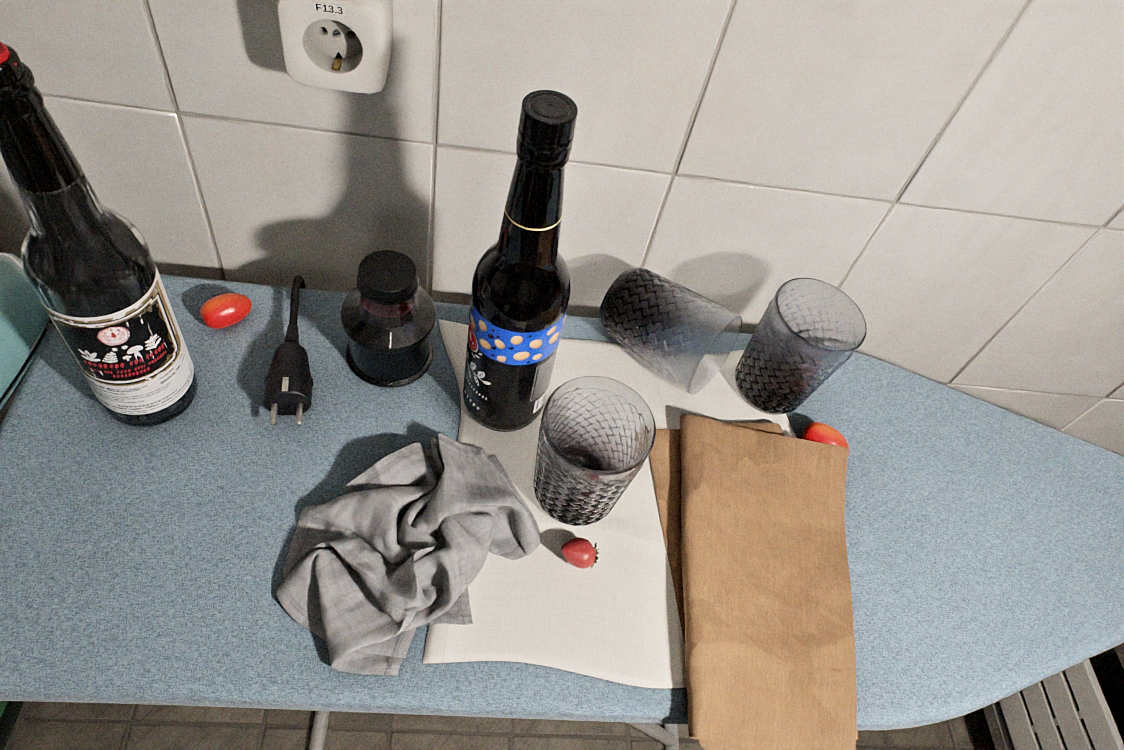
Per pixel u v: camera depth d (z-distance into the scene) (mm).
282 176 674
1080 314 819
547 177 455
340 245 741
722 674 541
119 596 530
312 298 703
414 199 695
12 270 619
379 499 564
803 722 544
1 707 1087
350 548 551
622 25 560
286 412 624
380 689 521
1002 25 560
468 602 562
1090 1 546
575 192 687
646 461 656
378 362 634
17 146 412
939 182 675
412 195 691
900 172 667
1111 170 665
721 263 758
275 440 616
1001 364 891
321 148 650
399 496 565
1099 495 708
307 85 548
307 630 536
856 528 649
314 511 572
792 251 745
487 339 555
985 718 1475
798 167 663
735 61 583
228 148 650
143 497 573
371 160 660
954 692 580
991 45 572
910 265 760
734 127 631
